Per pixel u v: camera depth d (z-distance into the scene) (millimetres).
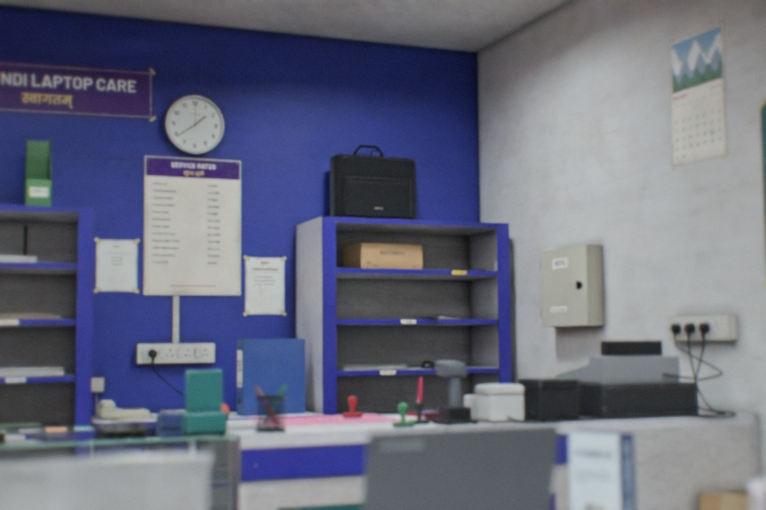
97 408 4495
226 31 4944
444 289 5238
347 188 4907
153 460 1493
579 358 4477
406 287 5165
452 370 3176
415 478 1648
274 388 4552
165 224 4765
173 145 4812
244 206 4911
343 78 5139
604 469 2003
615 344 3442
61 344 4560
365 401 5043
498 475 1701
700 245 3767
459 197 5318
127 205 4717
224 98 4916
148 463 1491
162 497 1511
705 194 3748
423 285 5198
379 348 5089
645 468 3305
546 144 4765
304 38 5082
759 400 3475
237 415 4531
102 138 4699
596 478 2017
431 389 5172
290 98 5033
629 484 1991
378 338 5092
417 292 5184
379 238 5133
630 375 3416
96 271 4646
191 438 2801
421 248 4887
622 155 4220
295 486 2893
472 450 1676
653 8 4052
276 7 4663
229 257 4860
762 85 3494
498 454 1694
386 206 4971
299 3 4610
